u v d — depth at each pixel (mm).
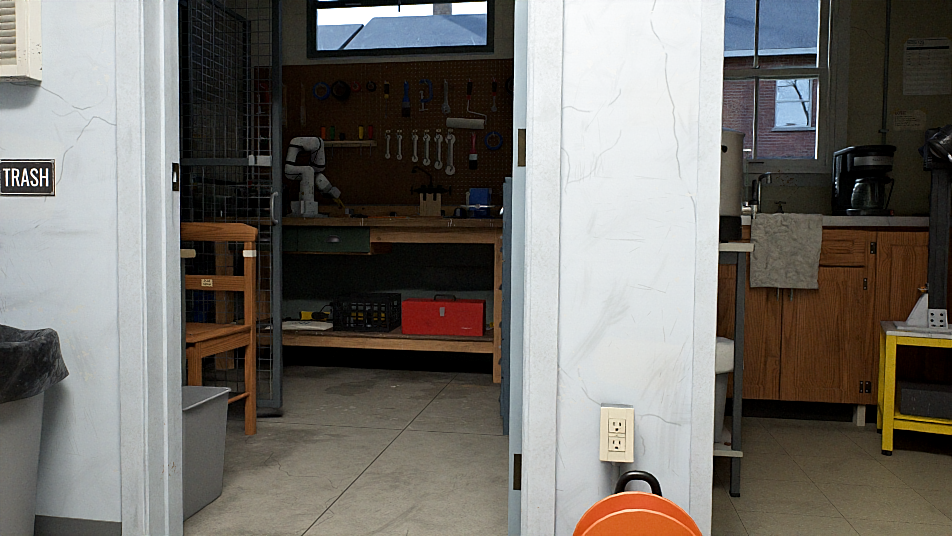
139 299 1727
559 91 1538
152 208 1752
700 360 1514
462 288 4561
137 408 1741
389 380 3978
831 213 3593
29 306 1794
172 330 1826
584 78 1540
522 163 1720
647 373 1546
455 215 4000
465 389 3770
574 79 1544
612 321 1553
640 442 1555
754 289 3138
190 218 4050
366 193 4614
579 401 1573
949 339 2604
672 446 1544
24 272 1792
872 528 2028
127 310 1734
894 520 2087
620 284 1547
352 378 4021
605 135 1538
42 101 1762
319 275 4718
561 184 1559
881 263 3046
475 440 2847
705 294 1507
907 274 3032
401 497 2228
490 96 4452
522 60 1710
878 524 2057
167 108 1787
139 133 1709
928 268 2770
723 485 2364
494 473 2459
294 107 4670
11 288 1800
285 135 4689
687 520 1443
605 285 1552
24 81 1764
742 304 2230
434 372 4217
